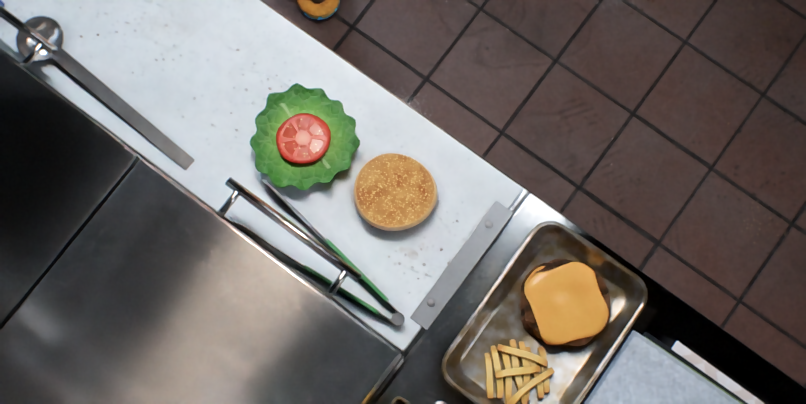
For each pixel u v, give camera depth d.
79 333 1.242
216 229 1.265
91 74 1.403
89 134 1.291
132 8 1.434
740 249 2.291
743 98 2.360
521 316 1.348
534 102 2.365
